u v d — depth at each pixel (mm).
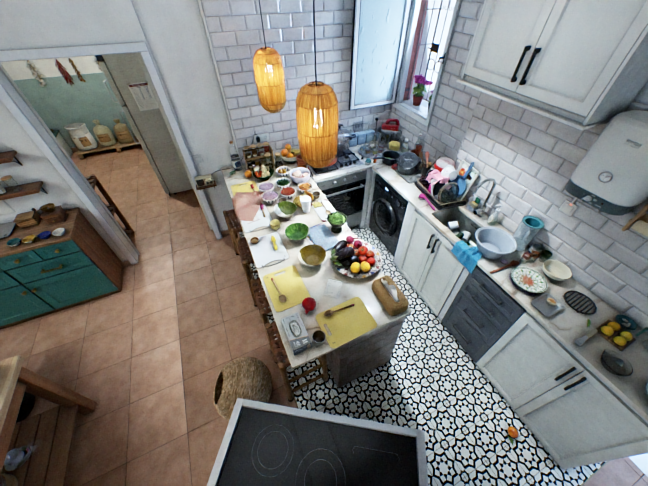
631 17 1182
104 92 4808
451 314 2586
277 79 1918
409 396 2298
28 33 1848
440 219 2654
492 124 2208
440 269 2547
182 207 4029
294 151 3054
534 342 1872
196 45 2278
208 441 2075
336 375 2229
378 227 3390
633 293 1714
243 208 2523
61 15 1858
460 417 2196
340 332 1686
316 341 1645
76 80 4567
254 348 2571
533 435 2119
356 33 2636
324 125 1339
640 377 1526
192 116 2592
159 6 2048
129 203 4085
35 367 2444
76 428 2130
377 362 2358
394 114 3413
